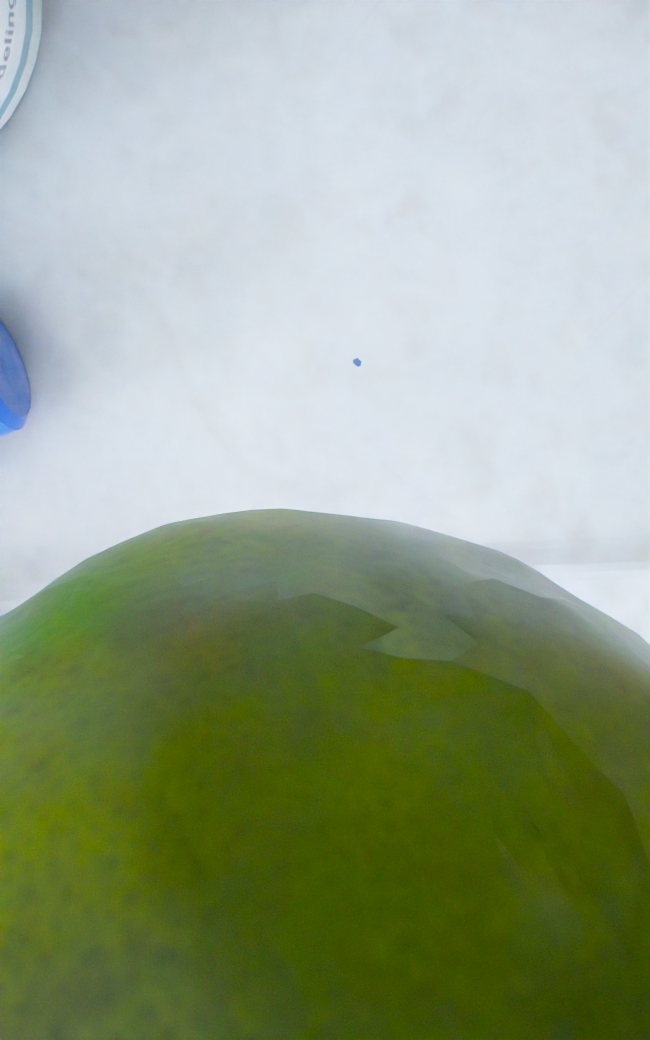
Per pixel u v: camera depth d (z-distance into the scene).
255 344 0.302
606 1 0.281
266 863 0.113
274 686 0.122
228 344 0.302
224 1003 0.110
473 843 0.115
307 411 0.302
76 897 0.115
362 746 0.118
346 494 0.303
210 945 0.111
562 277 0.290
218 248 0.300
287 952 0.111
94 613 0.132
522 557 0.300
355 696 0.121
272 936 0.111
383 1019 0.109
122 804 0.117
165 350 0.305
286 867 0.113
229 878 0.113
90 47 0.298
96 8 0.297
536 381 0.294
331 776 0.117
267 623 0.126
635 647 0.139
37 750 0.123
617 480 0.295
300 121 0.294
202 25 0.294
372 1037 0.109
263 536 0.138
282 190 0.296
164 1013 0.111
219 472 0.307
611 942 0.114
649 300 0.288
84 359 0.308
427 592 0.132
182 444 0.307
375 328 0.298
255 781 0.117
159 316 0.304
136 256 0.303
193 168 0.298
